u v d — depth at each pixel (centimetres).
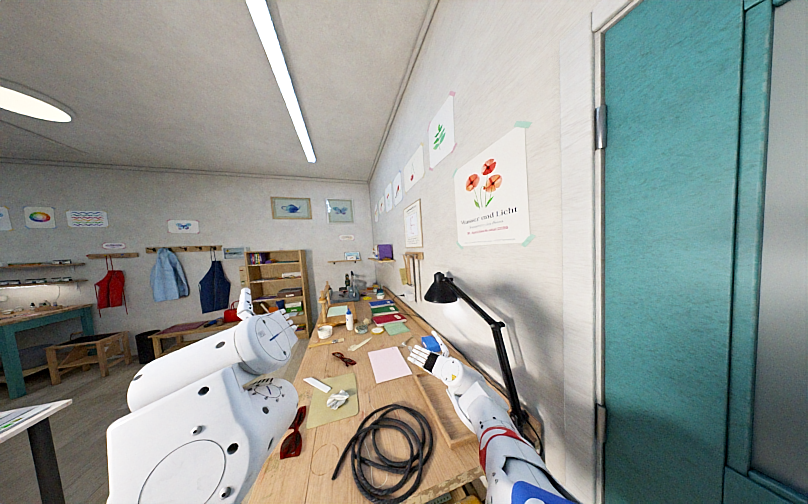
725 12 21.8
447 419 51.5
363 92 120.2
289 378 160.9
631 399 31.9
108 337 178.7
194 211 220.7
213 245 227.2
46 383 167.3
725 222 22.8
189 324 214.4
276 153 189.4
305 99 123.9
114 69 99.3
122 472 11.0
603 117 31.6
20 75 100.5
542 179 42.4
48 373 182.3
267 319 21.7
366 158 207.3
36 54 90.7
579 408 38.0
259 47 91.6
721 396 24.0
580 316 36.5
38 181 185.0
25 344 186.8
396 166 144.5
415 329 110.0
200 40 87.6
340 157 202.7
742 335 22.6
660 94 26.5
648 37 27.1
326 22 82.7
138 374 15.2
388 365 76.4
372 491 36.8
